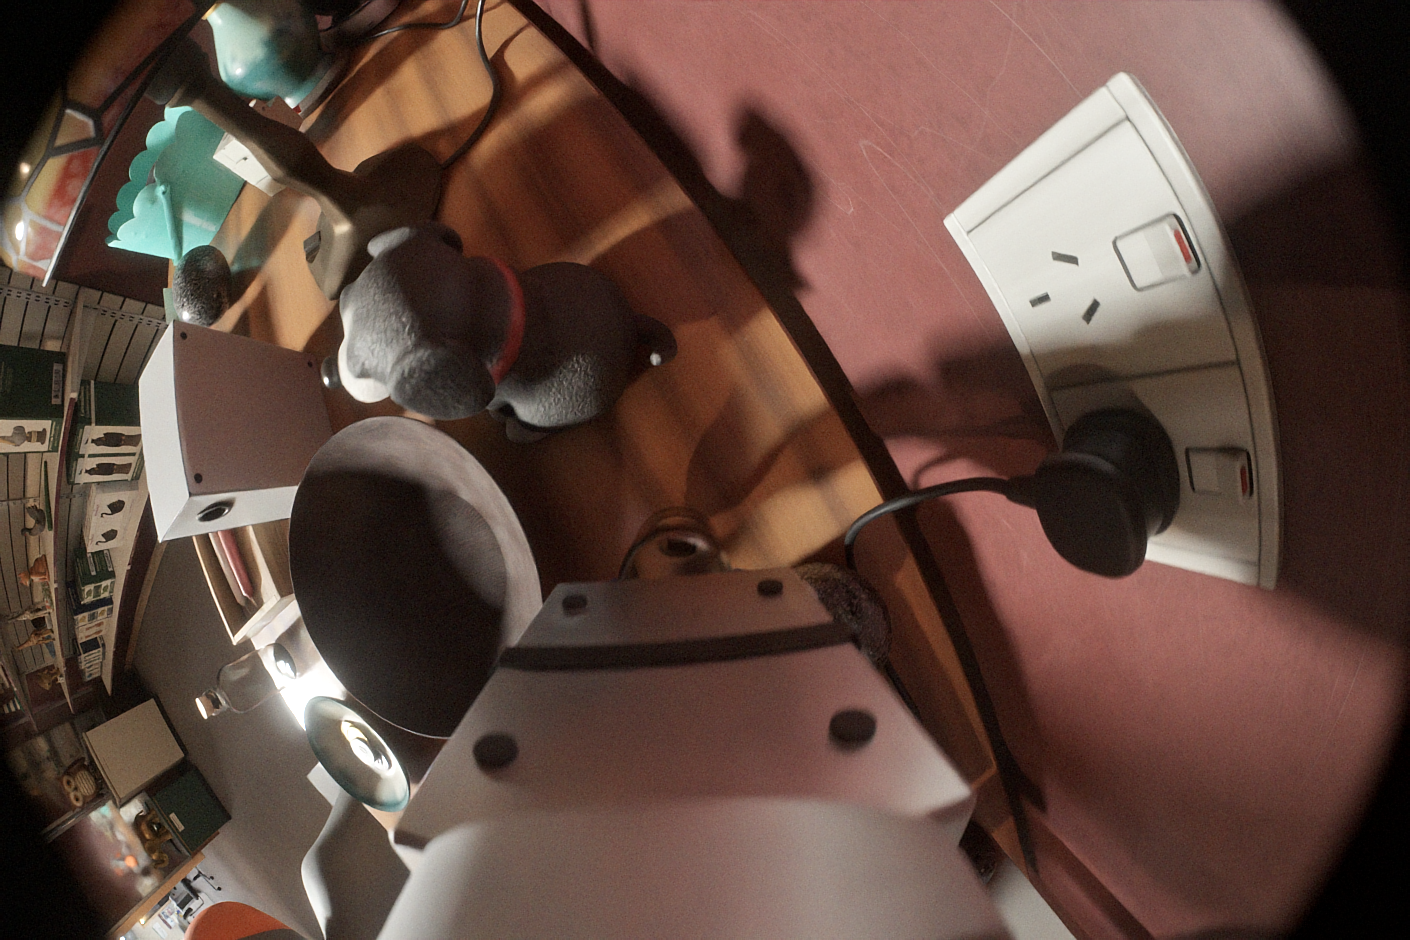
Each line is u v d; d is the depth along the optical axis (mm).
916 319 149
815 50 91
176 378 94
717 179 220
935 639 242
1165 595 77
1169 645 78
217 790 959
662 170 221
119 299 255
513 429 213
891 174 109
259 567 213
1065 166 50
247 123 74
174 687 923
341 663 184
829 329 224
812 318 235
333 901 188
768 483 232
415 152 201
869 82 86
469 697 203
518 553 209
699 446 230
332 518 196
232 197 190
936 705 245
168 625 913
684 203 223
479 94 210
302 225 207
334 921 167
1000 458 144
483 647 223
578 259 222
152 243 124
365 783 218
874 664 170
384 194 188
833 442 233
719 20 109
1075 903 185
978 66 54
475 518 225
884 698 50
